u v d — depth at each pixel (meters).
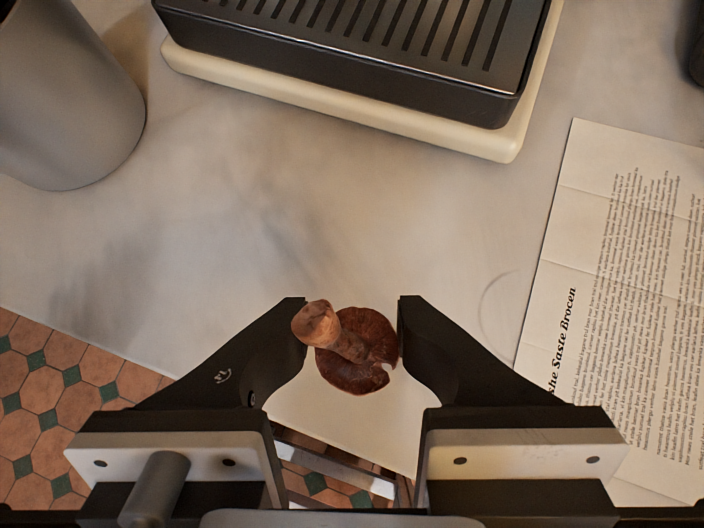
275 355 0.126
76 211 0.279
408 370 0.138
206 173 0.282
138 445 0.079
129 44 0.320
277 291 0.254
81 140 0.248
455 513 0.078
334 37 0.225
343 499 1.017
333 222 0.265
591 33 0.297
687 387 0.222
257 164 0.281
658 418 0.219
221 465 0.081
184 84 0.306
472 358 0.113
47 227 0.277
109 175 0.286
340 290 0.252
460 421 0.082
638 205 0.255
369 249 0.258
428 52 0.218
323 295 0.251
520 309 0.242
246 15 0.233
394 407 0.230
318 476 1.036
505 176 0.268
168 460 0.077
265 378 0.126
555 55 0.293
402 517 0.067
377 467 1.034
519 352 0.233
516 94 0.206
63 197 0.283
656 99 0.278
